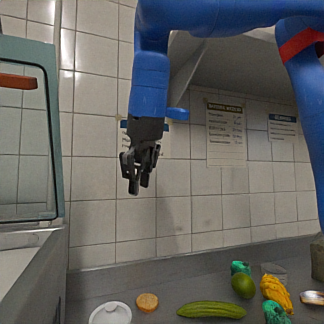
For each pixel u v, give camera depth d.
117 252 0.620
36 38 0.590
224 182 0.774
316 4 0.288
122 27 0.683
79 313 0.503
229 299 0.559
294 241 0.844
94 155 0.620
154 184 0.678
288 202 0.879
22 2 0.585
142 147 0.342
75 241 0.583
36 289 0.222
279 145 0.888
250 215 0.805
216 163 0.765
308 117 0.335
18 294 0.198
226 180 0.778
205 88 0.779
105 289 0.580
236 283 0.557
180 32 0.473
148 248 0.654
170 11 0.255
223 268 0.717
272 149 0.872
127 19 0.692
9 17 0.571
